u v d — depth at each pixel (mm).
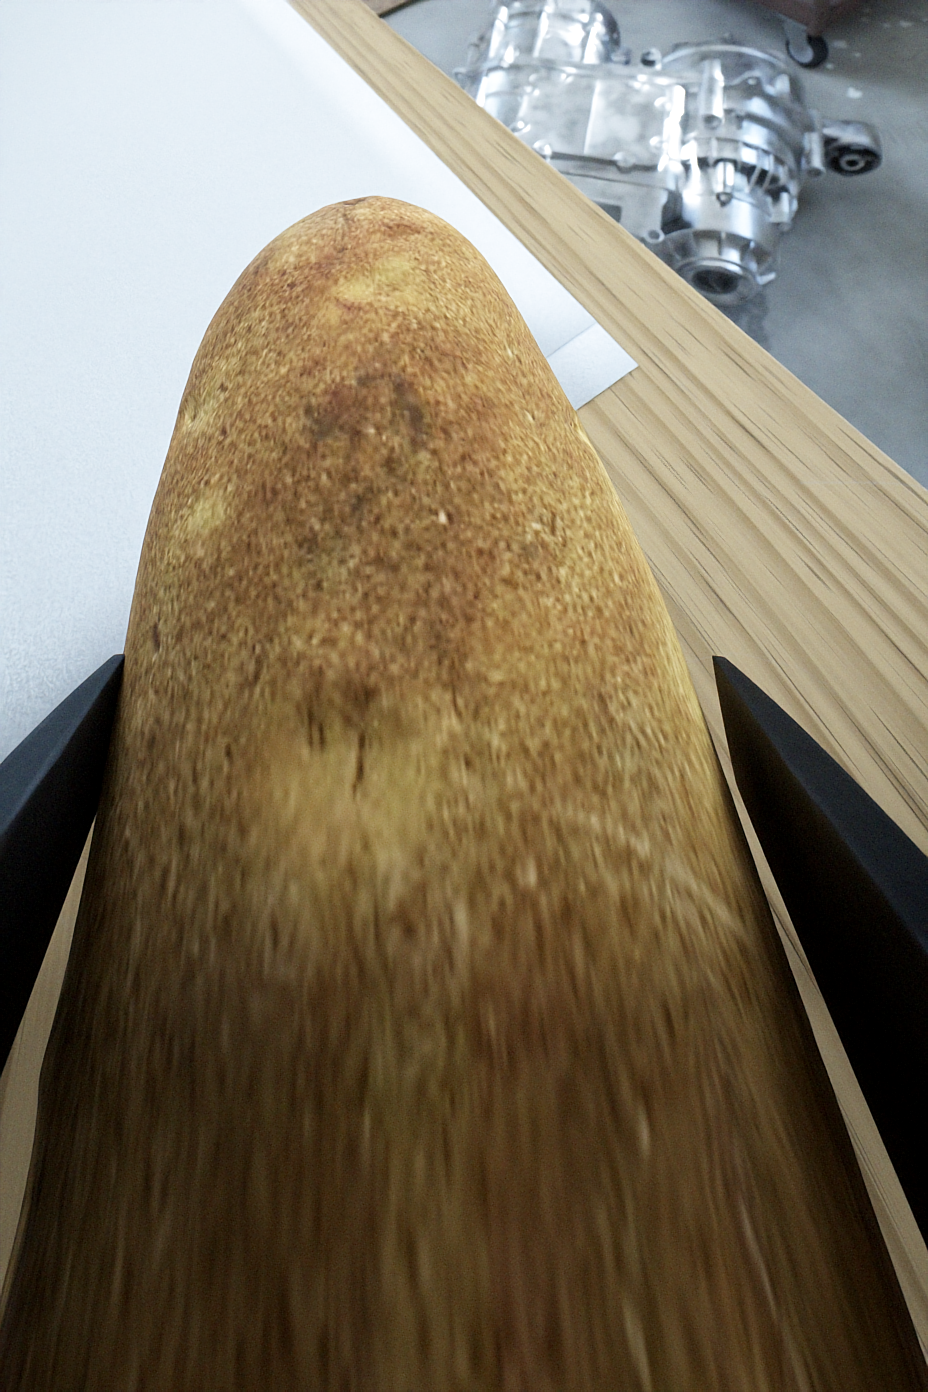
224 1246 73
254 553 90
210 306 237
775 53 1113
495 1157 71
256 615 86
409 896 74
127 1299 75
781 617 157
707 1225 73
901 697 151
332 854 76
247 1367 71
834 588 160
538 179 259
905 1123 81
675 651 94
